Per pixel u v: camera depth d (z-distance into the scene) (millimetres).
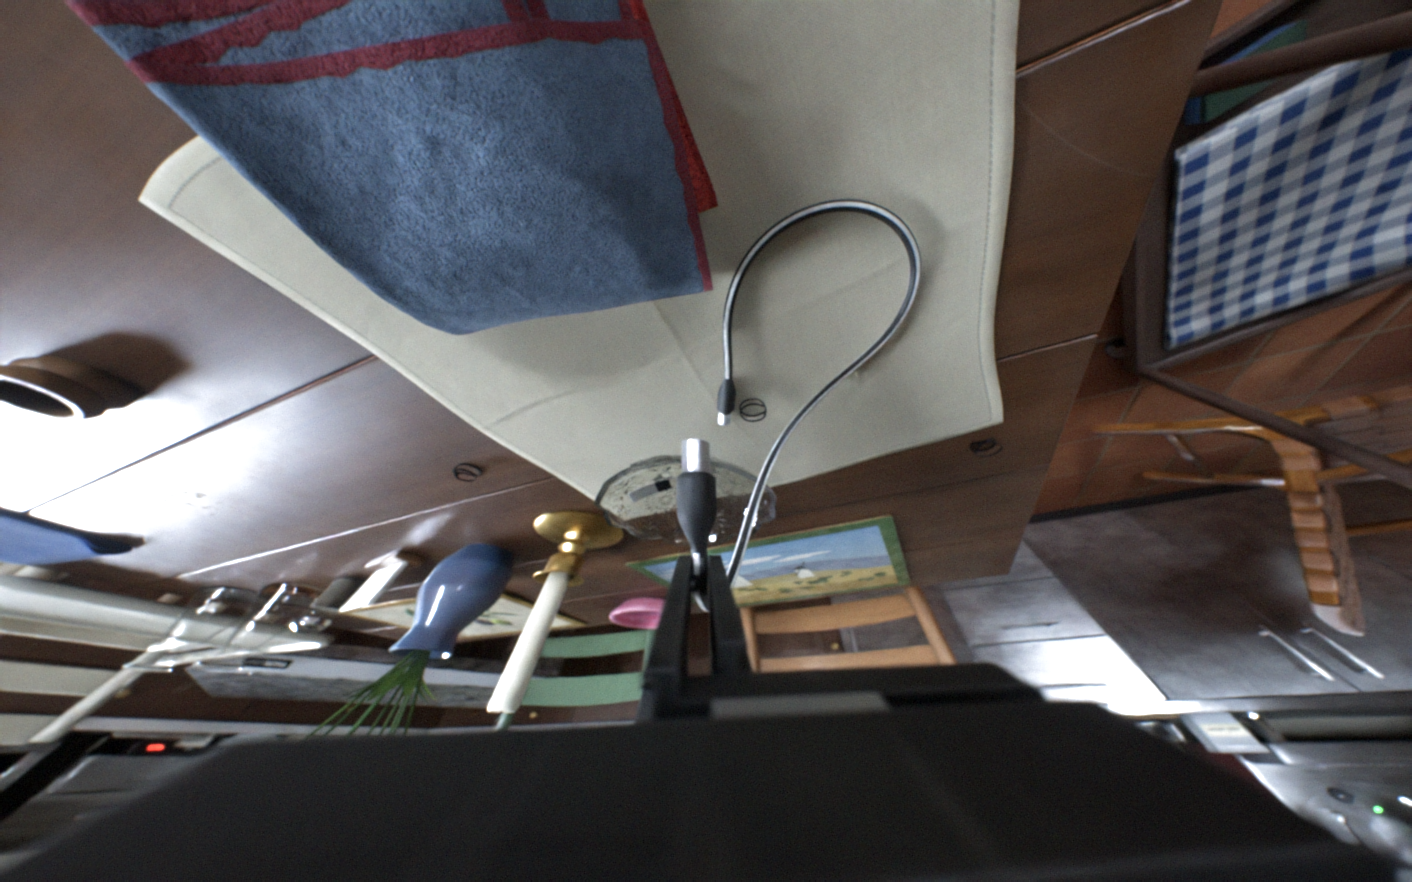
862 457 310
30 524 378
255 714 1383
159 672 1248
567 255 152
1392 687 914
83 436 282
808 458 311
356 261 142
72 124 143
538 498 357
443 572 387
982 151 152
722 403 249
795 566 484
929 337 221
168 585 527
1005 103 140
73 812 1122
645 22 112
